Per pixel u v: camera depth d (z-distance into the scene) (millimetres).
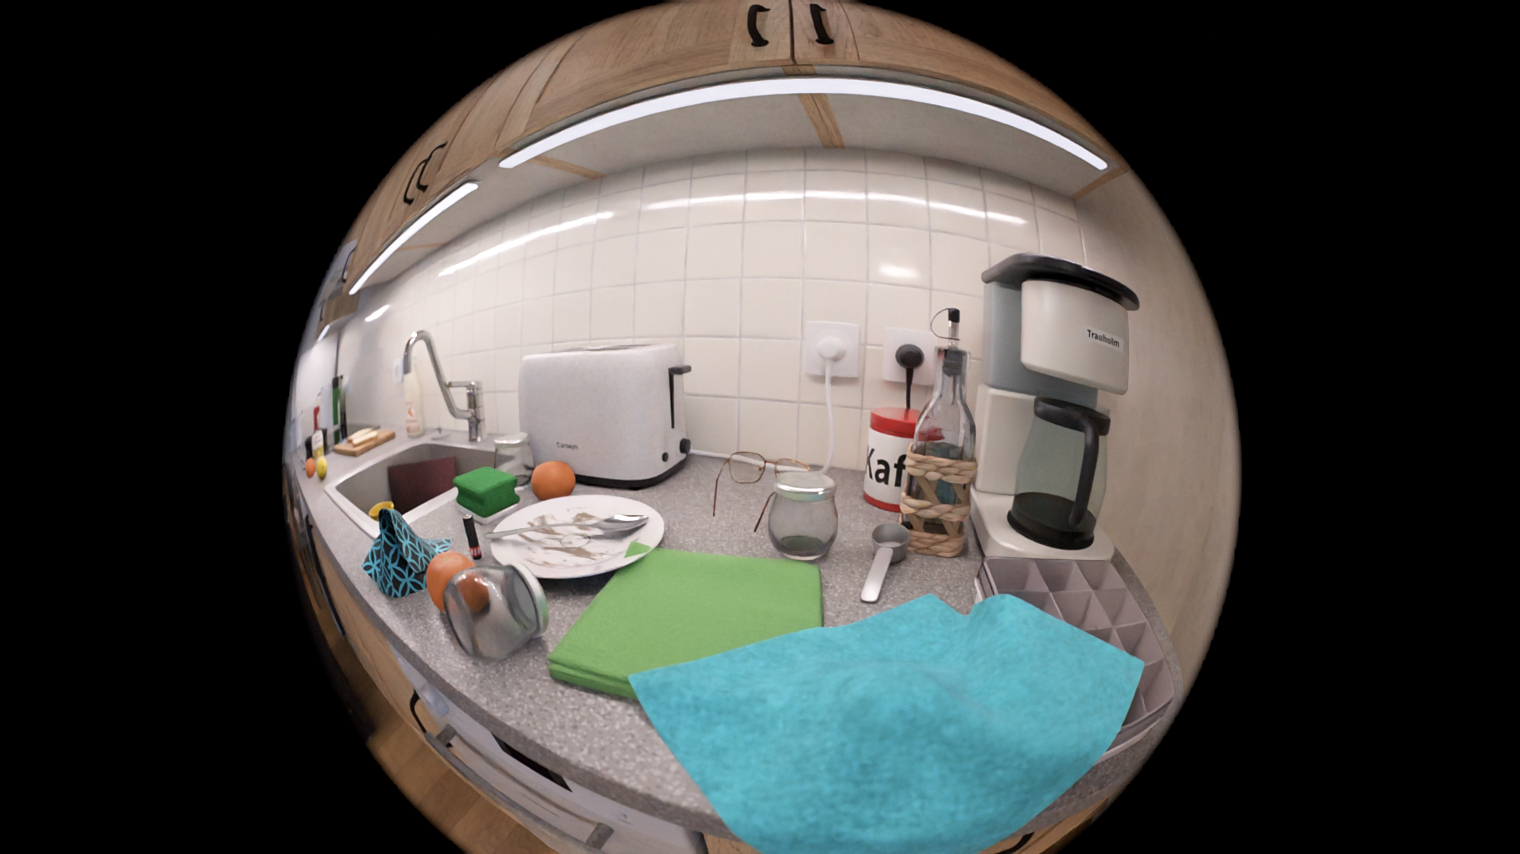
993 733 172
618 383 577
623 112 382
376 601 285
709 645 313
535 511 501
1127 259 466
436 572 289
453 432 945
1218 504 457
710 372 755
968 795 159
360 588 291
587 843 266
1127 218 420
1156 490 577
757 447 773
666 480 669
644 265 725
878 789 178
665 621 338
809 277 664
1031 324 374
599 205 706
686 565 412
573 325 796
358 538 387
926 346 639
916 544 469
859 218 611
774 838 167
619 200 694
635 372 577
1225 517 394
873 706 206
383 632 279
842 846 160
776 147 594
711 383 760
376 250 525
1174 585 593
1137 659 182
